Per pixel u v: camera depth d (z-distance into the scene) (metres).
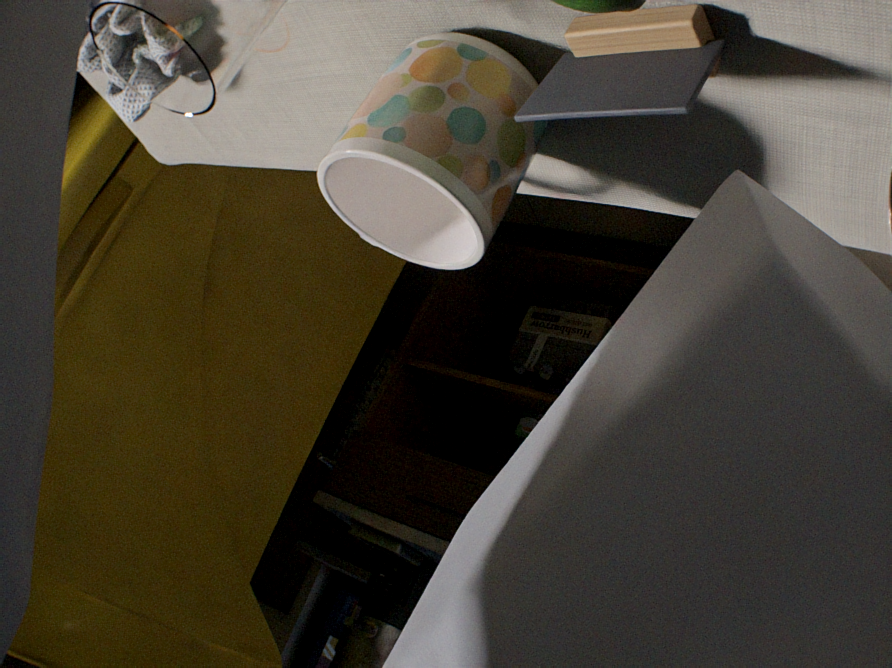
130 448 0.948
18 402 0.057
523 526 0.061
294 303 1.159
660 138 0.358
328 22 0.369
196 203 0.998
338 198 0.358
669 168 0.375
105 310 0.909
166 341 0.982
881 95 0.274
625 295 1.826
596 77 0.290
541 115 0.287
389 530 1.554
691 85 0.260
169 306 0.981
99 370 0.908
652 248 1.796
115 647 0.913
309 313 1.181
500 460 2.220
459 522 1.529
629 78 0.280
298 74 0.422
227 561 1.070
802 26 0.262
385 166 0.380
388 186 0.382
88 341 0.893
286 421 1.162
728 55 0.293
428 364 1.791
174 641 0.985
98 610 0.896
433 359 1.926
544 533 0.056
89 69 0.433
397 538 1.574
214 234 1.043
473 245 0.360
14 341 0.052
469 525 0.092
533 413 1.736
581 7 0.236
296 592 2.236
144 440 0.964
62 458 0.871
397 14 0.346
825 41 0.263
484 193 0.322
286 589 2.247
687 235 0.068
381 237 0.377
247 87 0.453
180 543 1.010
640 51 0.292
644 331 0.060
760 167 0.345
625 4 0.237
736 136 0.334
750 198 0.052
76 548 0.887
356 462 1.673
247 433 1.109
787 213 0.057
